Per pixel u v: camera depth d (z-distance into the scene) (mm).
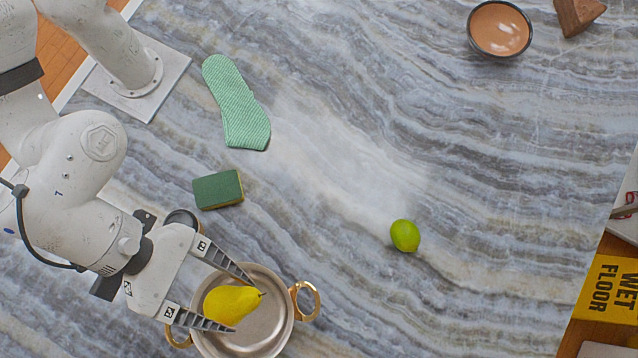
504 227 898
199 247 581
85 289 862
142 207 903
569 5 970
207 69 975
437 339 843
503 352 838
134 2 1026
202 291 774
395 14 1018
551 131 950
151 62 935
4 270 869
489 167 929
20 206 400
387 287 867
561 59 993
